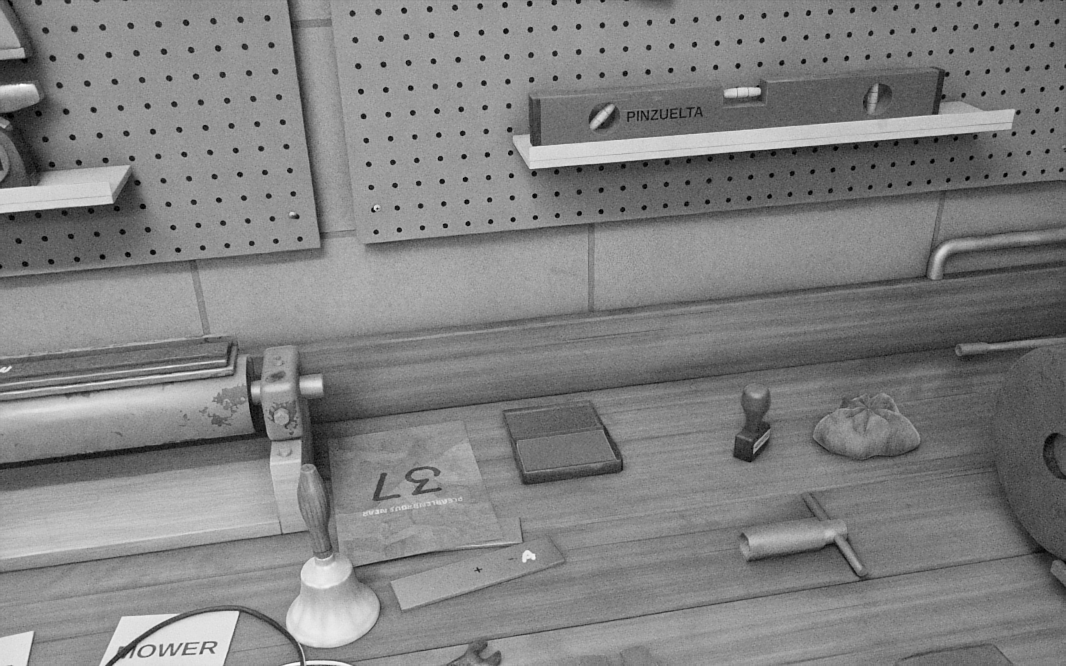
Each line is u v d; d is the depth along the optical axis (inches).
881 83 40.96
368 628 33.19
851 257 47.75
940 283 48.17
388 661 31.99
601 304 46.32
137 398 36.37
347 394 44.75
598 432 42.91
